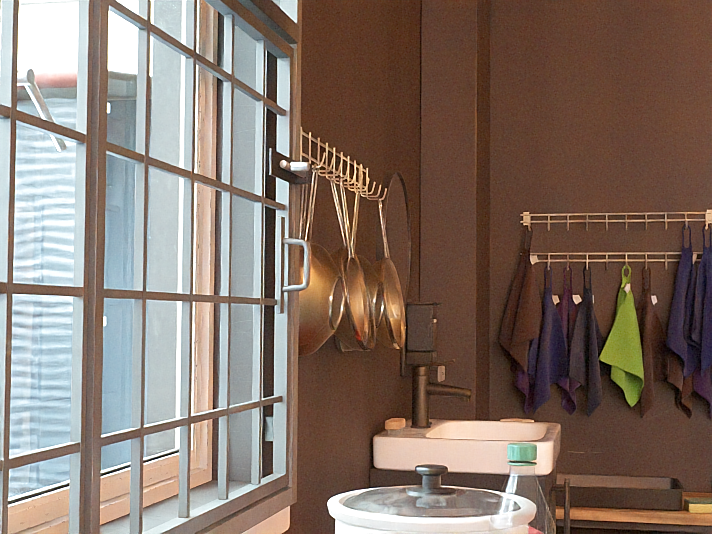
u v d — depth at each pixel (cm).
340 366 235.2
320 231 219.2
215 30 186.0
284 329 181.0
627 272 354.6
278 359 181.0
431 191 332.1
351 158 245.6
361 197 255.4
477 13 331.8
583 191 358.8
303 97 207.2
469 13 331.9
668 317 351.3
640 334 352.2
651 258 353.2
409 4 317.0
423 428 282.9
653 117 355.0
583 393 356.0
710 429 347.1
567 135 360.7
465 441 257.0
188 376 140.3
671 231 352.2
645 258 352.5
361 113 255.6
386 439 261.0
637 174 355.3
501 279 363.3
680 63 353.9
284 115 182.3
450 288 329.6
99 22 114.7
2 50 99.2
